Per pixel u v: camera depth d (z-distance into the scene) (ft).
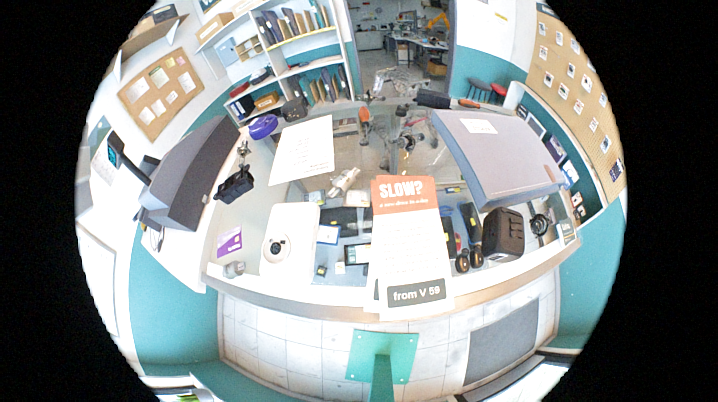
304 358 2.518
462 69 3.606
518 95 2.751
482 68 3.252
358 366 2.285
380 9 9.936
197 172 1.013
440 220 0.692
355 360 2.382
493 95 4.050
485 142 0.769
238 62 3.420
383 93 7.394
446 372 1.740
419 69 9.240
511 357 1.150
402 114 1.140
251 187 1.042
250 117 4.739
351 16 11.299
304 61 3.954
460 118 0.912
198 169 1.023
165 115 1.802
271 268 0.627
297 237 0.679
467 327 2.254
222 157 1.325
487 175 0.659
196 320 2.170
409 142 0.886
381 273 0.631
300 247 0.656
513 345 1.364
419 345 2.353
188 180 0.913
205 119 3.325
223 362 2.064
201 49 1.946
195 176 0.991
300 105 1.258
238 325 3.026
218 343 2.458
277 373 2.235
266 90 4.739
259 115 5.037
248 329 2.968
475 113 0.928
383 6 9.626
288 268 0.615
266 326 3.022
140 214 0.812
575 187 1.230
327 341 2.741
